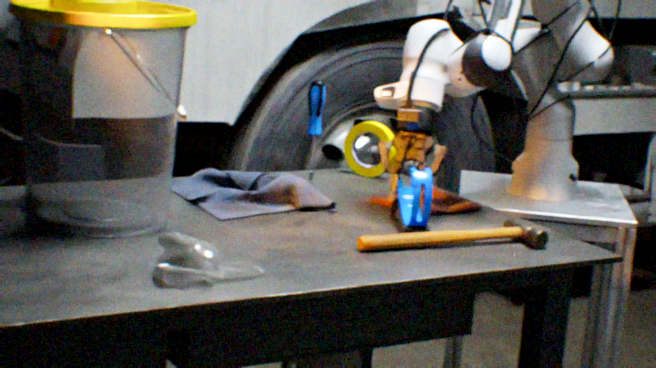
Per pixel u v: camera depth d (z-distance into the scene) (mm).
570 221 2873
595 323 3303
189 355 2114
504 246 2349
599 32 5692
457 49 2531
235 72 3875
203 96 3836
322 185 2748
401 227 2434
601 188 3194
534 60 2978
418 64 2495
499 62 2467
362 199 2644
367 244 2234
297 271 2093
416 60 2511
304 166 4175
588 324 3299
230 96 3884
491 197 3000
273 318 2185
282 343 2207
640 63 5042
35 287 1911
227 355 2153
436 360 4271
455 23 4438
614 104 4721
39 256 2072
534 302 2377
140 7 2360
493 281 2277
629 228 2864
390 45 4224
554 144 2994
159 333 2075
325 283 2038
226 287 1980
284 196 2516
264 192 2511
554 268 2258
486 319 4744
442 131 4431
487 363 4278
